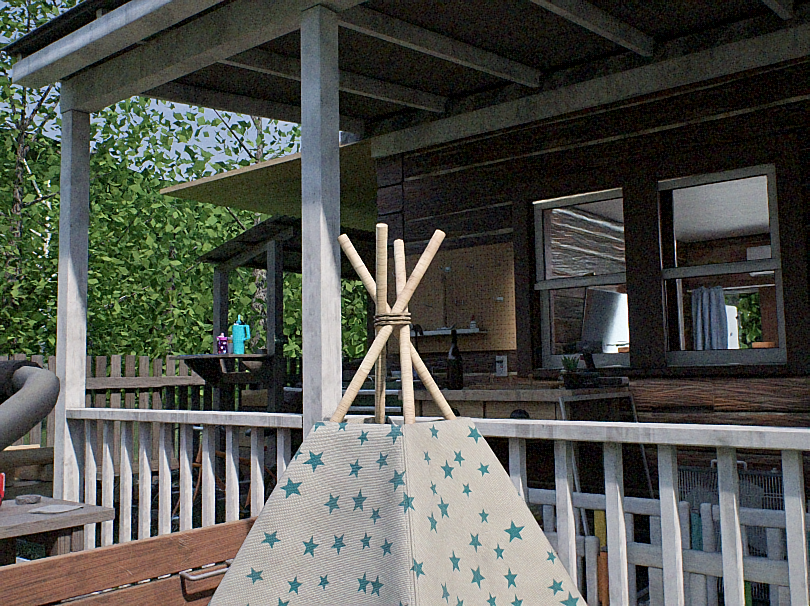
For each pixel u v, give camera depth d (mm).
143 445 2999
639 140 4042
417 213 4923
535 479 4301
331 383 2418
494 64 3893
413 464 1215
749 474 3396
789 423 3525
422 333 4514
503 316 4452
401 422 2188
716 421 3721
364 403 4442
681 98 3918
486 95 4448
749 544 3426
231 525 1742
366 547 1206
